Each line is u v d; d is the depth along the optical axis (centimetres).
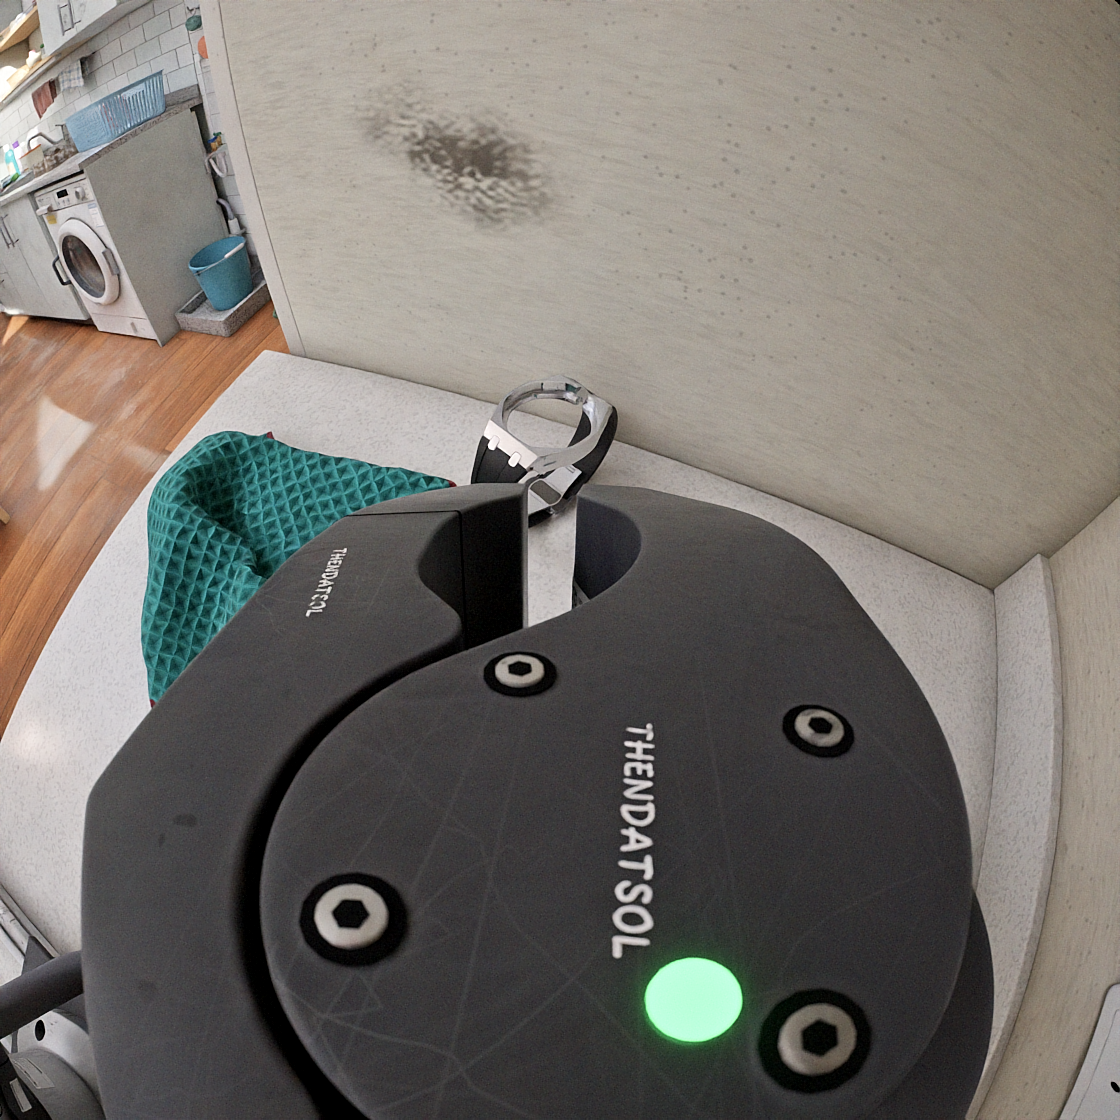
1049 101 7.4
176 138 120.1
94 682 22.8
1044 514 22.2
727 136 15.5
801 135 14.2
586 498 9.3
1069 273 12.3
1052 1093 6.2
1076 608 20.4
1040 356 16.0
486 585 9.0
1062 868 14.6
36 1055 7.6
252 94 17.7
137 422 147.3
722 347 24.3
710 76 13.5
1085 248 11.0
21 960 12.3
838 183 15.2
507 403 24.8
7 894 15.1
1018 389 17.9
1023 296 14.5
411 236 24.5
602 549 8.9
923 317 18.1
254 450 27.8
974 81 8.7
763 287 20.7
